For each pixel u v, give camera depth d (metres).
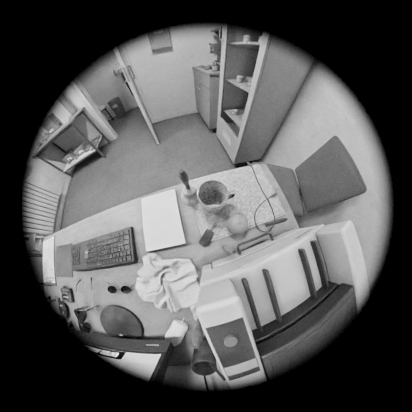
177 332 0.216
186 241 0.342
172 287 0.292
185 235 0.350
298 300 0.144
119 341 0.143
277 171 0.767
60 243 0.319
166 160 1.389
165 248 0.336
